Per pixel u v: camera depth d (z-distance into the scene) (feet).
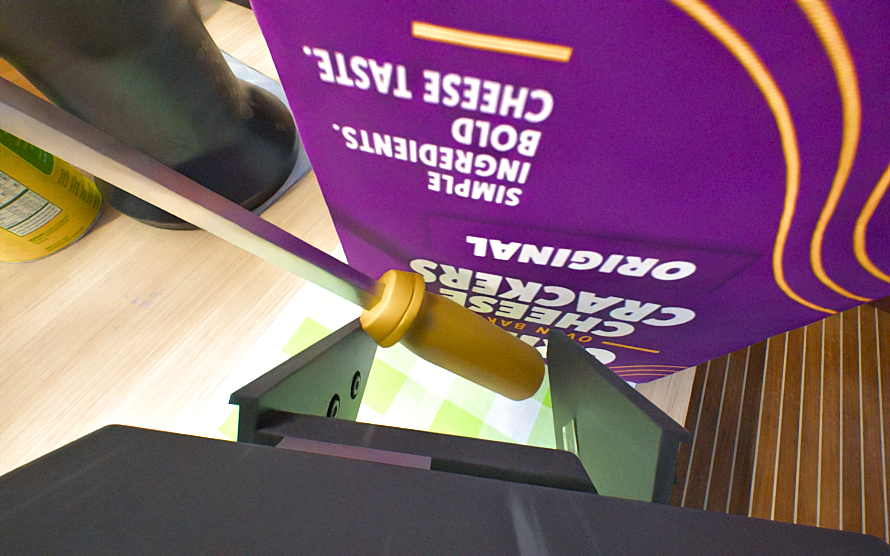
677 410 0.627
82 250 0.754
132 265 0.739
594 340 0.484
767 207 0.228
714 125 0.187
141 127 0.610
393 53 0.193
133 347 0.658
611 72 0.174
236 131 0.731
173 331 0.674
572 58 0.173
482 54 0.181
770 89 0.166
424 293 0.329
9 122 0.221
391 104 0.221
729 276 0.302
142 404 0.611
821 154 0.189
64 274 0.726
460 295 0.440
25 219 0.673
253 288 0.721
